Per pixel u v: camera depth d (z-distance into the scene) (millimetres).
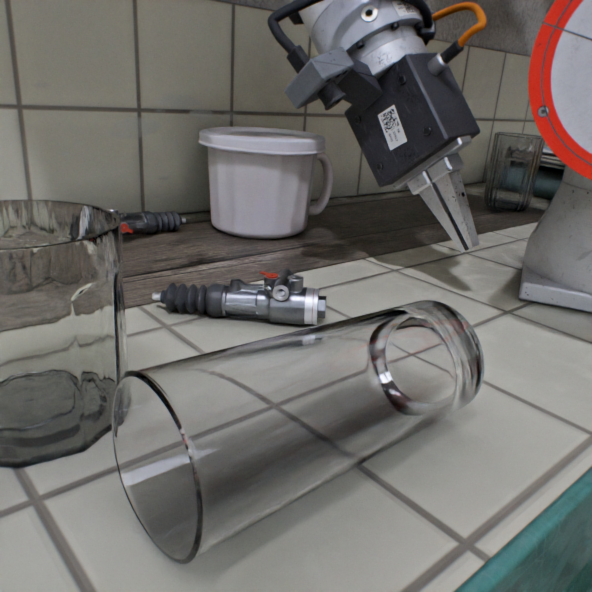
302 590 173
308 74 358
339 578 178
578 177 429
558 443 257
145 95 550
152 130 566
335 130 732
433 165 404
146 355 308
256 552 186
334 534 195
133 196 575
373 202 760
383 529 199
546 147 973
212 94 598
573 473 237
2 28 454
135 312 362
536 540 199
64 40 487
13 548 180
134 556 180
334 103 376
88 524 192
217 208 540
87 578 171
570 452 251
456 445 250
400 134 401
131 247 489
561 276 431
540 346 357
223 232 558
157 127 569
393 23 385
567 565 241
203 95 591
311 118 699
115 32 513
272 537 192
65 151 517
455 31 846
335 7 390
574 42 271
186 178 609
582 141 281
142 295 387
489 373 317
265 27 614
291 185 524
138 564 178
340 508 208
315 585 175
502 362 332
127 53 526
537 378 316
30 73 478
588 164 282
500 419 273
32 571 172
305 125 696
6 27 456
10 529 187
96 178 544
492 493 221
